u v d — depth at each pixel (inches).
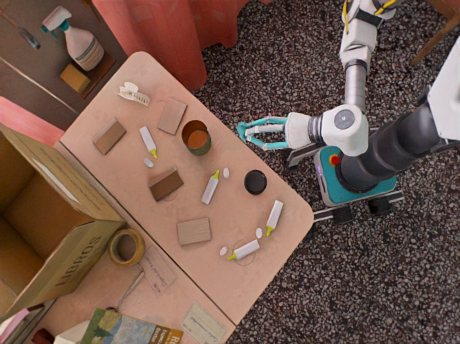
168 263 40.14
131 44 49.67
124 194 41.59
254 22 75.83
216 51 75.29
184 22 51.86
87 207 33.16
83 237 32.49
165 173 41.34
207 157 41.78
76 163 42.44
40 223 41.43
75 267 35.67
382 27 74.18
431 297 65.81
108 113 43.21
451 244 67.03
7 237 38.55
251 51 74.88
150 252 40.39
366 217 68.60
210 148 41.93
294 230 40.03
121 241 40.78
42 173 28.22
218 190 41.13
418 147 33.69
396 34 73.79
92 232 33.54
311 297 66.95
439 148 29.72
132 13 47.05
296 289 67.31
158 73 43.68
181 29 52.53
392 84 72.25
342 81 72.89
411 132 32.90
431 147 31.34
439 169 69.22
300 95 72.91
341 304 66.48
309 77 73.38
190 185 41.37
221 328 38.77
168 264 40.09
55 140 47.54
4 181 38.57
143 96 42.72
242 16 76.18
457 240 67.08
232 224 40.46
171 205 41.13
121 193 41.62
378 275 66.90
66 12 41.07
